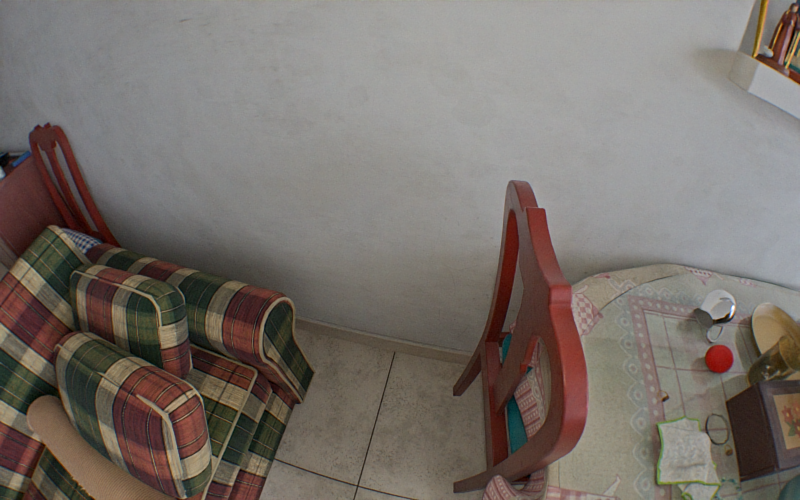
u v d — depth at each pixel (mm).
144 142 788
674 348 506
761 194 493
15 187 862
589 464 384
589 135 544
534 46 460
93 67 612
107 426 456
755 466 293
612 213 649
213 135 728
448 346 1214
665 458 357
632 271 643
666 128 486
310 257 999
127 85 648
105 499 429
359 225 851
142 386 493
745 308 558
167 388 510
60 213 1062
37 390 583
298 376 1016
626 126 510
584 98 499
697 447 341
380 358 1299
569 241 734
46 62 601
